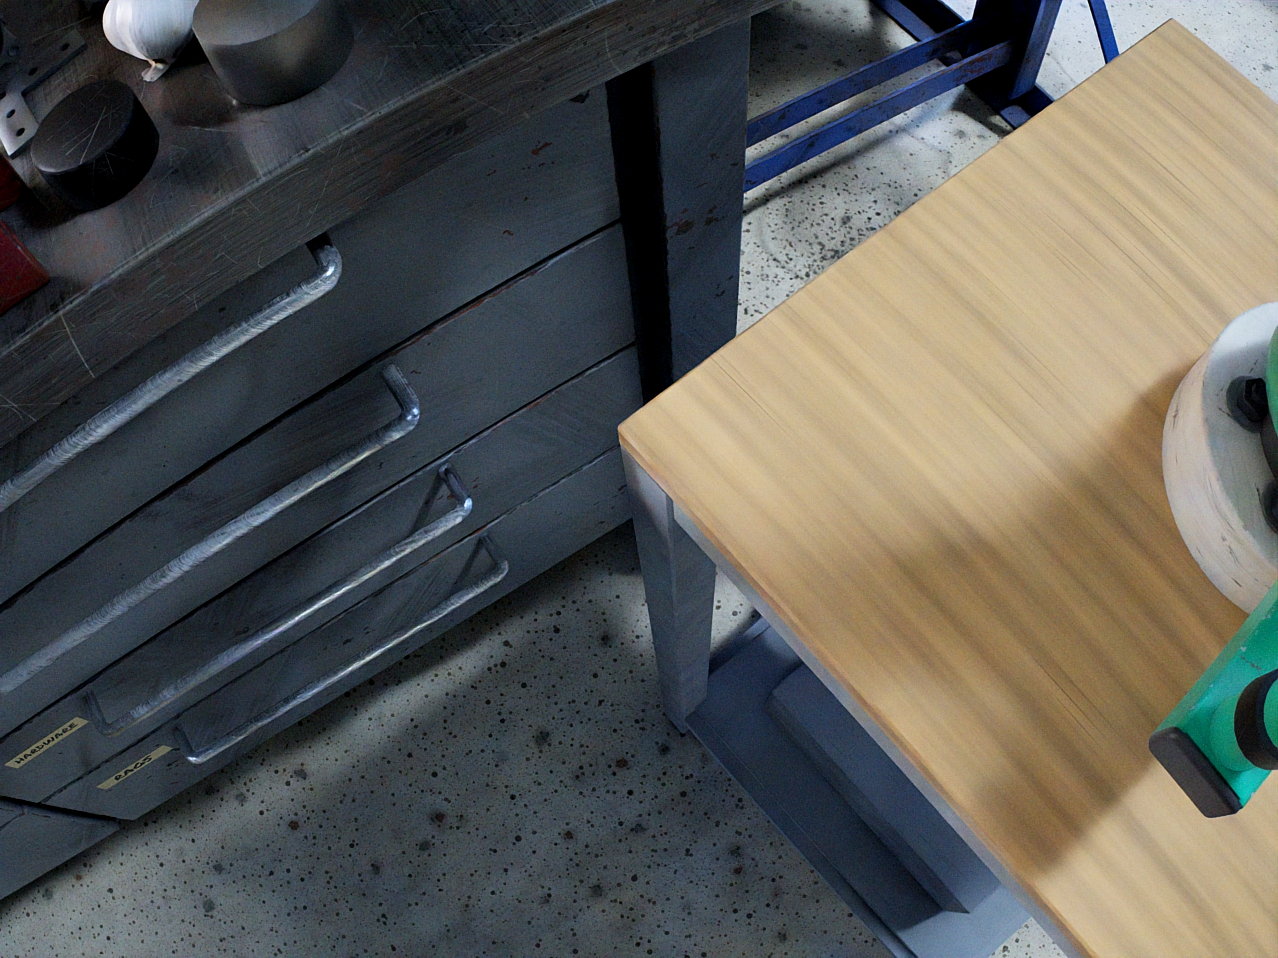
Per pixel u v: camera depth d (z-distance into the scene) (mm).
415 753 1189
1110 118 478
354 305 522
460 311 585
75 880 1152
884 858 965
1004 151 473
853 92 1325
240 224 390
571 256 598
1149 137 473
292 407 572
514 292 597
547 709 1197
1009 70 1427
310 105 389
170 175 383
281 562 705
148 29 375
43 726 688
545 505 891
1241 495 355
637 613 1229
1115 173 465
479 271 560
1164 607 388
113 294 376
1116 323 435
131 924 1129
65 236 378
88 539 544
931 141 1445
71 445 415
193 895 1140
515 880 1128
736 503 419
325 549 728
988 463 416
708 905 1102
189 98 399
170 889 1144
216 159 383
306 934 1117
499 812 1157
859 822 980
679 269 649
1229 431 365
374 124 387
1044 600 394
